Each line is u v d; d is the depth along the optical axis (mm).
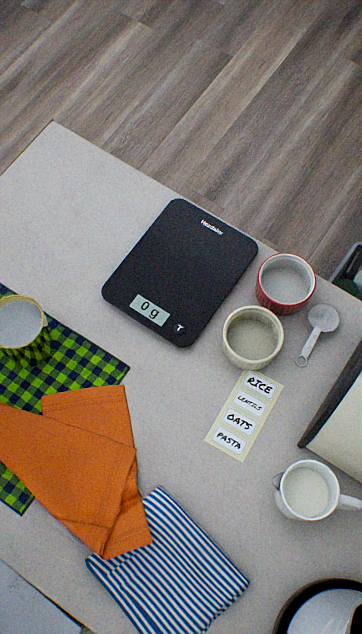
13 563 821
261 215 2065
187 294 944
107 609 803
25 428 875
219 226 987
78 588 811
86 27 2352
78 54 2305
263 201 2085
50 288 965
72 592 809
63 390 905
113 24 2359
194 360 925
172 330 922
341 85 2265
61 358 923
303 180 2116
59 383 909
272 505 851
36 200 1021
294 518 810
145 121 2198
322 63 2301
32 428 877
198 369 920
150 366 921
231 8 2394
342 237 2039
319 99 2241
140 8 2389
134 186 1033
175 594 807
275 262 952
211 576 796
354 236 2040
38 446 864
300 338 939
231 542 833
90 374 915
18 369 916
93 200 1022
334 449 826
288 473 818
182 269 959
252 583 815
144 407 899
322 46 2330
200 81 2265
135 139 2170
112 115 2206
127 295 942
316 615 707
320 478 817
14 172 1040
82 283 968
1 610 851
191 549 808
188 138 2174
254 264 983
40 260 982
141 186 1033
